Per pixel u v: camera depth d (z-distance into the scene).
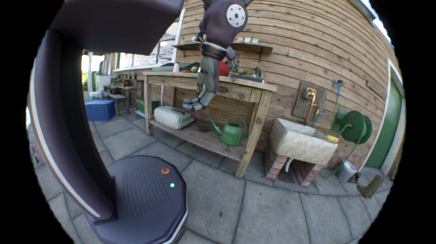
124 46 0.233
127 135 1.092
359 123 0.443
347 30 0.414
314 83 0.856
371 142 0.491
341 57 0.604
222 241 0.334
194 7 1.121
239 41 0.977
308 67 0.844
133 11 0.085
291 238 0.288
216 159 1.070
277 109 1.111
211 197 0.629
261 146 1.285
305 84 0.887
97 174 0.209
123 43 0.207
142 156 0.584
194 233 0.364
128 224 0.191
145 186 0.393
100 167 0.251
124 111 1.813
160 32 0.174
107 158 0.648
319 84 0.831
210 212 0.514
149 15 0.106
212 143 0.967
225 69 0.775
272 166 0.808
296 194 0.640
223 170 0.925
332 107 0.809
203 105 0.281
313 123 0.910
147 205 0.305
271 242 0.300
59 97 0.072
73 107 0.134
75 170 0.101
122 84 1.671
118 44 0.206
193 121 1.369
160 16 0.114
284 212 0.495
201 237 0.347
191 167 0.894
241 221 0.463
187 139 0.957
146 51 0.320
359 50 0.402
